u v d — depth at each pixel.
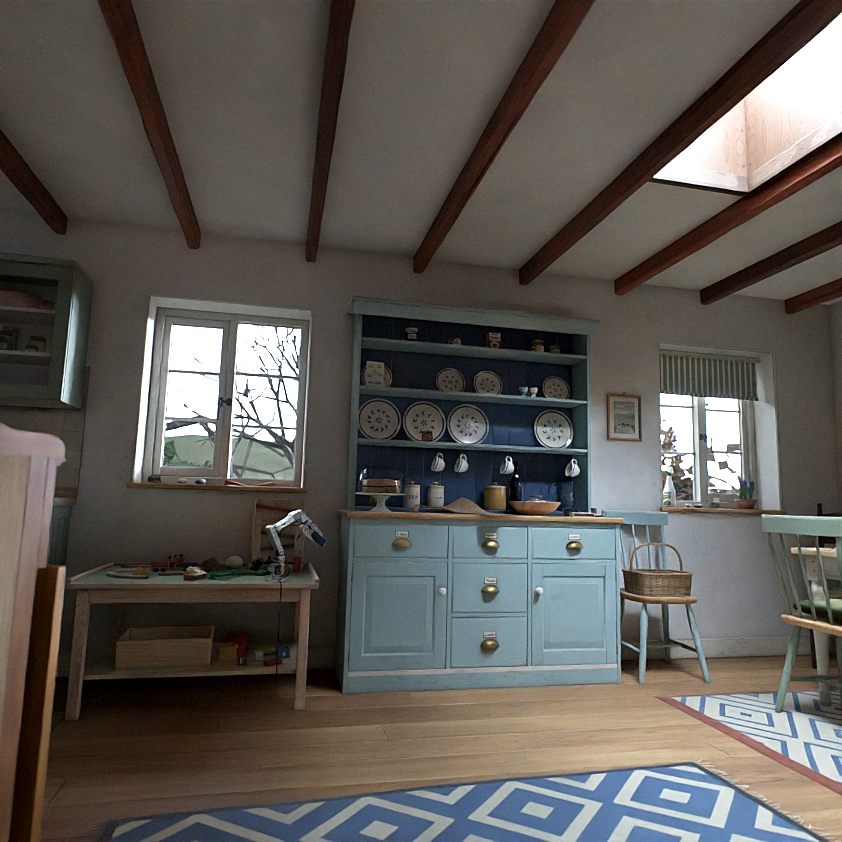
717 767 2.242
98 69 2.195
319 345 3.611
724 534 4.049
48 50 2.108
